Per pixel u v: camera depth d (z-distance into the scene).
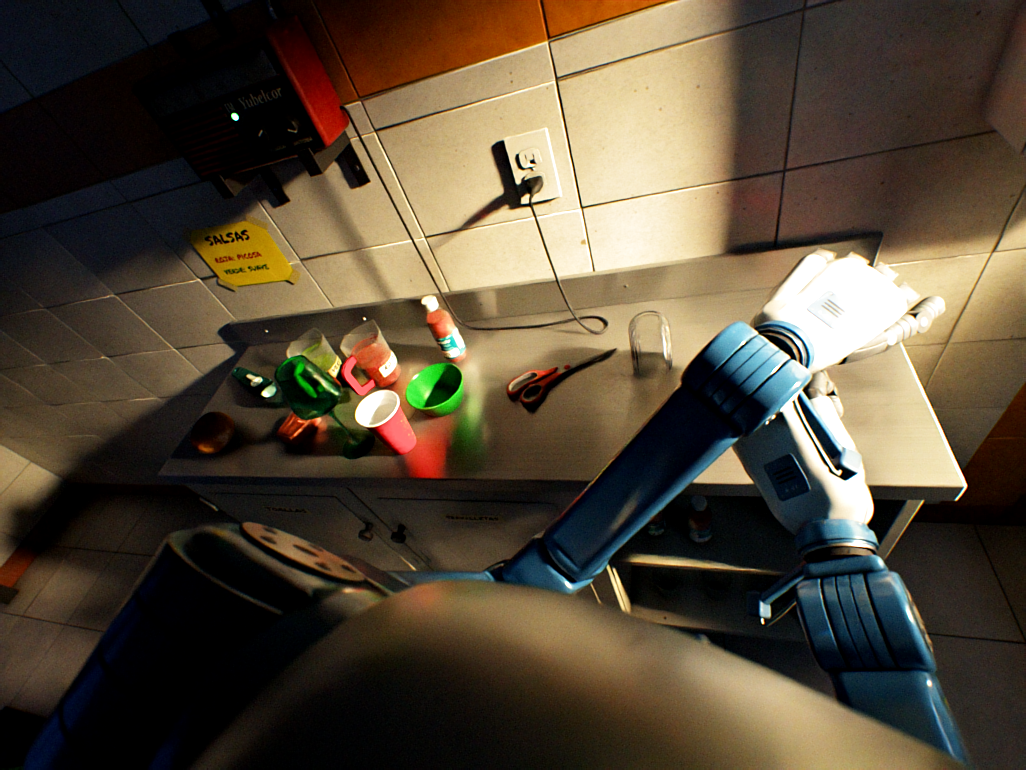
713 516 1.053
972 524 1.332
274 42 0.638
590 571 0.550
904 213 0.749
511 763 0.075
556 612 0.112
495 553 1.064
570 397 0.852
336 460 0.928
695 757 0.074
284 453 0.988
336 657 0.108
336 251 1.025
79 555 2.370
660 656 0.098
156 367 1.526
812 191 0.750
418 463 0.860
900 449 0.625
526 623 0.106
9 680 2.000
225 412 1.148
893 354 0.716
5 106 0.908
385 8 0.673
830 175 0.728
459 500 0.894
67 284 1.288
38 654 2.043
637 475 0.487
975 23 0.572
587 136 0.751
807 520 0.468
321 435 0.989
